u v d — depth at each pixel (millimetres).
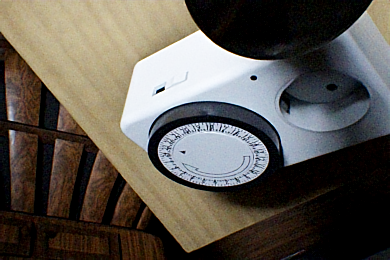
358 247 1695
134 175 349
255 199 384
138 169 346
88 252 658
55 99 793
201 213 383
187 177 284
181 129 253
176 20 285
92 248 663
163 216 378
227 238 1646
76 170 775
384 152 377
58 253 639
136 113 263
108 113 314
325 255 1724
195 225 390
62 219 692
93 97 306
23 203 729
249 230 1641
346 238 1733
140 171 347
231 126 247
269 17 109
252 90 238
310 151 269
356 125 250
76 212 775
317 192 391
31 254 630
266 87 236
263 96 241
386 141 371
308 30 114
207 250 1665
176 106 253
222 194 375
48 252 635
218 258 1700
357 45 216
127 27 282
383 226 1707
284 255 1752
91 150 796
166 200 368
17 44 277
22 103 759
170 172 282
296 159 275
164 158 273
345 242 1725
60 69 291
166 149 267
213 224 393
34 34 275
